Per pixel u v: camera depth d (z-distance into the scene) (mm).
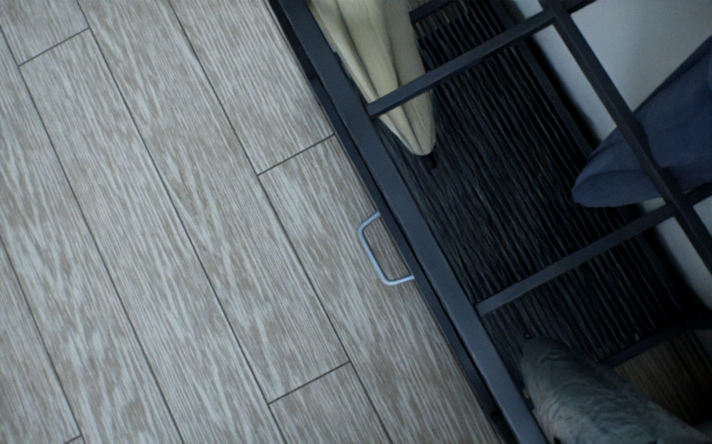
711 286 650
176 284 836
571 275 702
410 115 521
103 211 862
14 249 867
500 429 588
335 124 754
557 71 746
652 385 755
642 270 739
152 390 818
